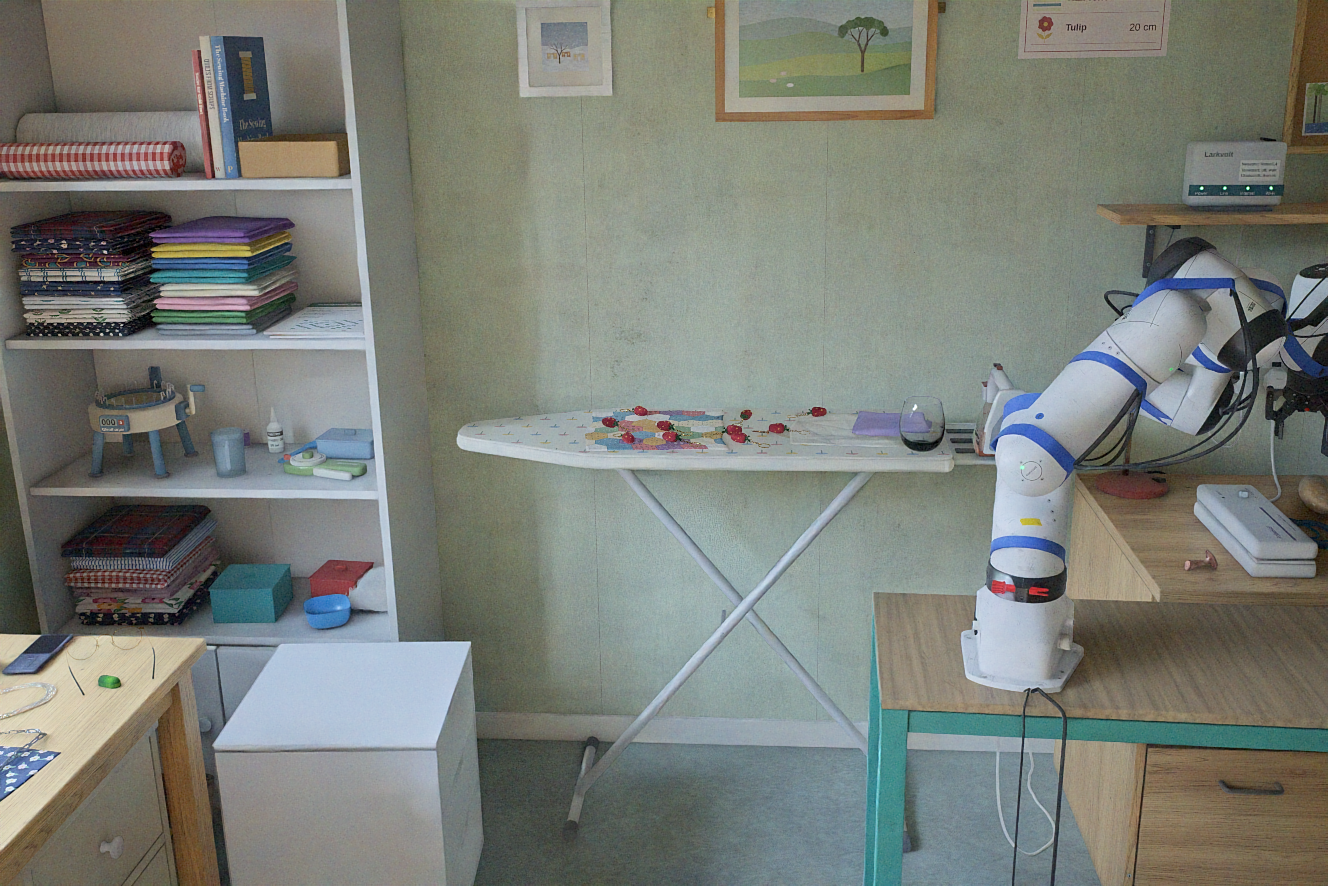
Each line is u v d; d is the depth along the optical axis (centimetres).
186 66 277.2
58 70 279.6
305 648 259.9
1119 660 197.0
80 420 292.6
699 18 269.2
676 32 270.4
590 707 317.7
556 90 274.1
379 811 227.4
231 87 251.1
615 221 282.8
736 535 301.7
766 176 277.4
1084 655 198.8
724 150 276.6
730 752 312.8
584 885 263.9
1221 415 216.4
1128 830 242.1
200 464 285.6
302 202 283.8
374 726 229.2
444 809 231.4
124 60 277.9
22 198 269.2
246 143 251.4
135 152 253.9
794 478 296.6
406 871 230.9
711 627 309.0
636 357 291.3
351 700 238.6
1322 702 183.5
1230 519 238.4
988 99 269.3
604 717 316.7
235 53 252.9
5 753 175.1
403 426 276.6
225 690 278.5
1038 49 265.3
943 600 219.5
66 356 286.5
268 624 284.4
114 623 284.6
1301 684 188.7
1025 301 280.8
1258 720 180.3
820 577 303.1
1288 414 229.9
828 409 283.7
